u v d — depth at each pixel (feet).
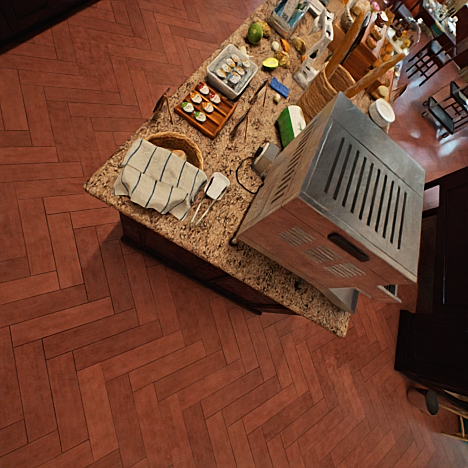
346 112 2.202
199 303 5.663
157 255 4.979
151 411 4.703
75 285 4.708
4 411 3.858
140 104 6.372
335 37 5.374
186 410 4.967
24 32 5.502
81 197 5.167
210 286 5.609
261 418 5.583
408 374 7.678
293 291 3.369
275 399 5.847
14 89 5.156
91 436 4.229
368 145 2.217
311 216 1.781
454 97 12.821
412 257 2.047
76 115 5.576
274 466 5.427
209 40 8.148
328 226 1.800
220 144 3.495
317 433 6.088
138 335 4.948
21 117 5.073
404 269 1.953
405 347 7.923
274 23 4.747
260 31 4.213
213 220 3.118
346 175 1.948
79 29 6.180
